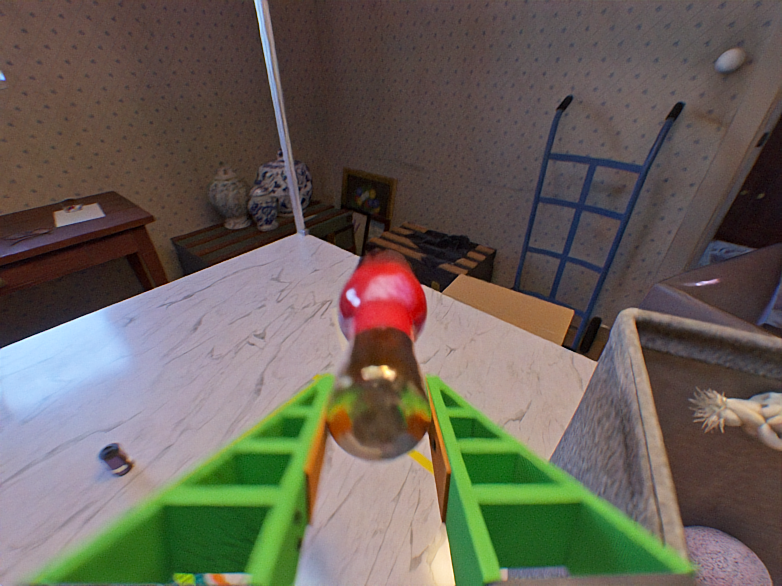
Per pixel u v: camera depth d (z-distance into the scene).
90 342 0.656
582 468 0.196
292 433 0.093
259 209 1.670
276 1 1.834
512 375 0.589
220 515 0.062
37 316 1.526
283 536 0.056
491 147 1.712
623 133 1.347
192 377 0.583
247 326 0.697
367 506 0.413
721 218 1.298
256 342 0.658
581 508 0.065
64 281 1.559
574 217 1.417
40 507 0.408
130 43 1.444
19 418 0.512
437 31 1.626
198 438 0.488
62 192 1.447
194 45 1.623
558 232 1.688
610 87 1.308
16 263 1.084
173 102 1.642
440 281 1.622
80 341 0.658
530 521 0.066
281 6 1.863
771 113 1.074
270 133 2.081
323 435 0.089
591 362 0.614
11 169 1.306
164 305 0.757
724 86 1.114
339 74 2.114
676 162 1.282
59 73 1.314
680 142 1.249
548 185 1.619
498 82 1.556
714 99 1.143
